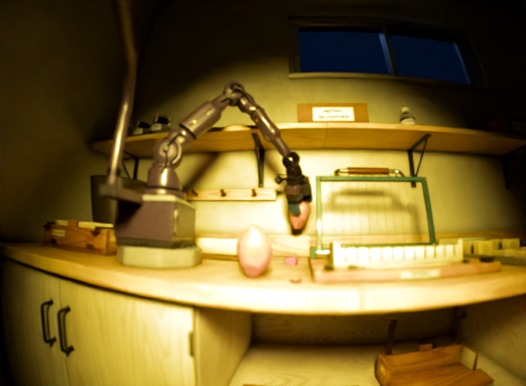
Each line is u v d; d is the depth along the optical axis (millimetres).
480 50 987
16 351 458
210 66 1194
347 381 592
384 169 760
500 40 974
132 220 522
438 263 443
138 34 1240
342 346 841
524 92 907
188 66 1219
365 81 1053
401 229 927
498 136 709
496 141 748
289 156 750
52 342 440
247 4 1249
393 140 881
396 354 593
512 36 964
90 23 849
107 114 1094
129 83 424
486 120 929
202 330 439
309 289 370
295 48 1189
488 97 943
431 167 945
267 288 377
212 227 1046
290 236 963
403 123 861
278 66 1132
